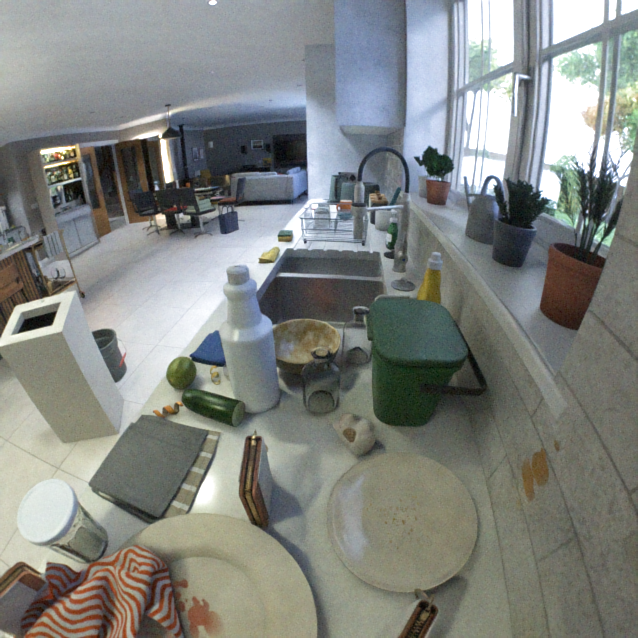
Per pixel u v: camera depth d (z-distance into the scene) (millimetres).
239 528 325
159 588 245
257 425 495
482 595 240
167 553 293
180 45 1940
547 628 149
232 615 242
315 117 2049
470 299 524
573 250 354
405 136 1268
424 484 378
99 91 2654
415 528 326
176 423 487
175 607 237
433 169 1058
